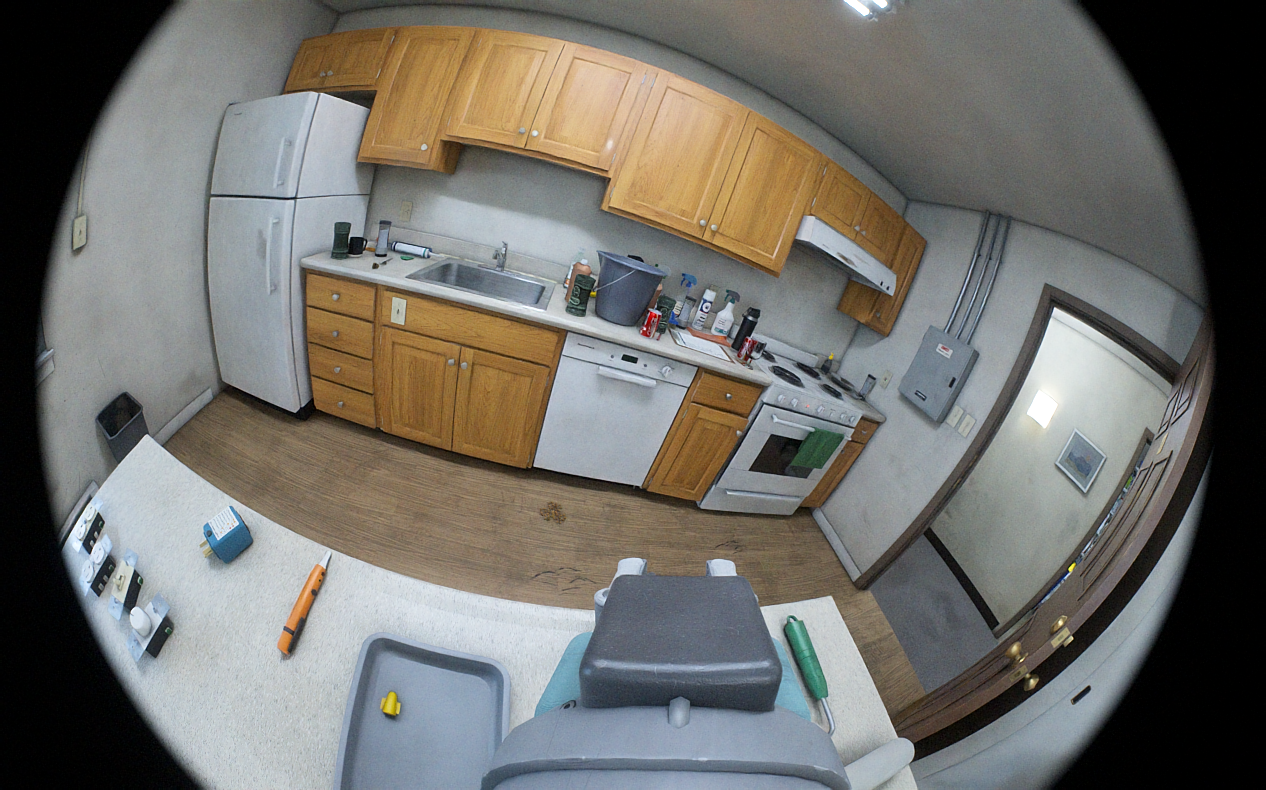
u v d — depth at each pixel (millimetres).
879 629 1335
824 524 2097
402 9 921
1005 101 402
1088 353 997
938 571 1894
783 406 1645
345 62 839
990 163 774
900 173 1517
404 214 1570
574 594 1250
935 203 1552
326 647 195
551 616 355
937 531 2236
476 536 1329
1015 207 872
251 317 994
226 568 177
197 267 765
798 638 374
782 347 2163
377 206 1517
